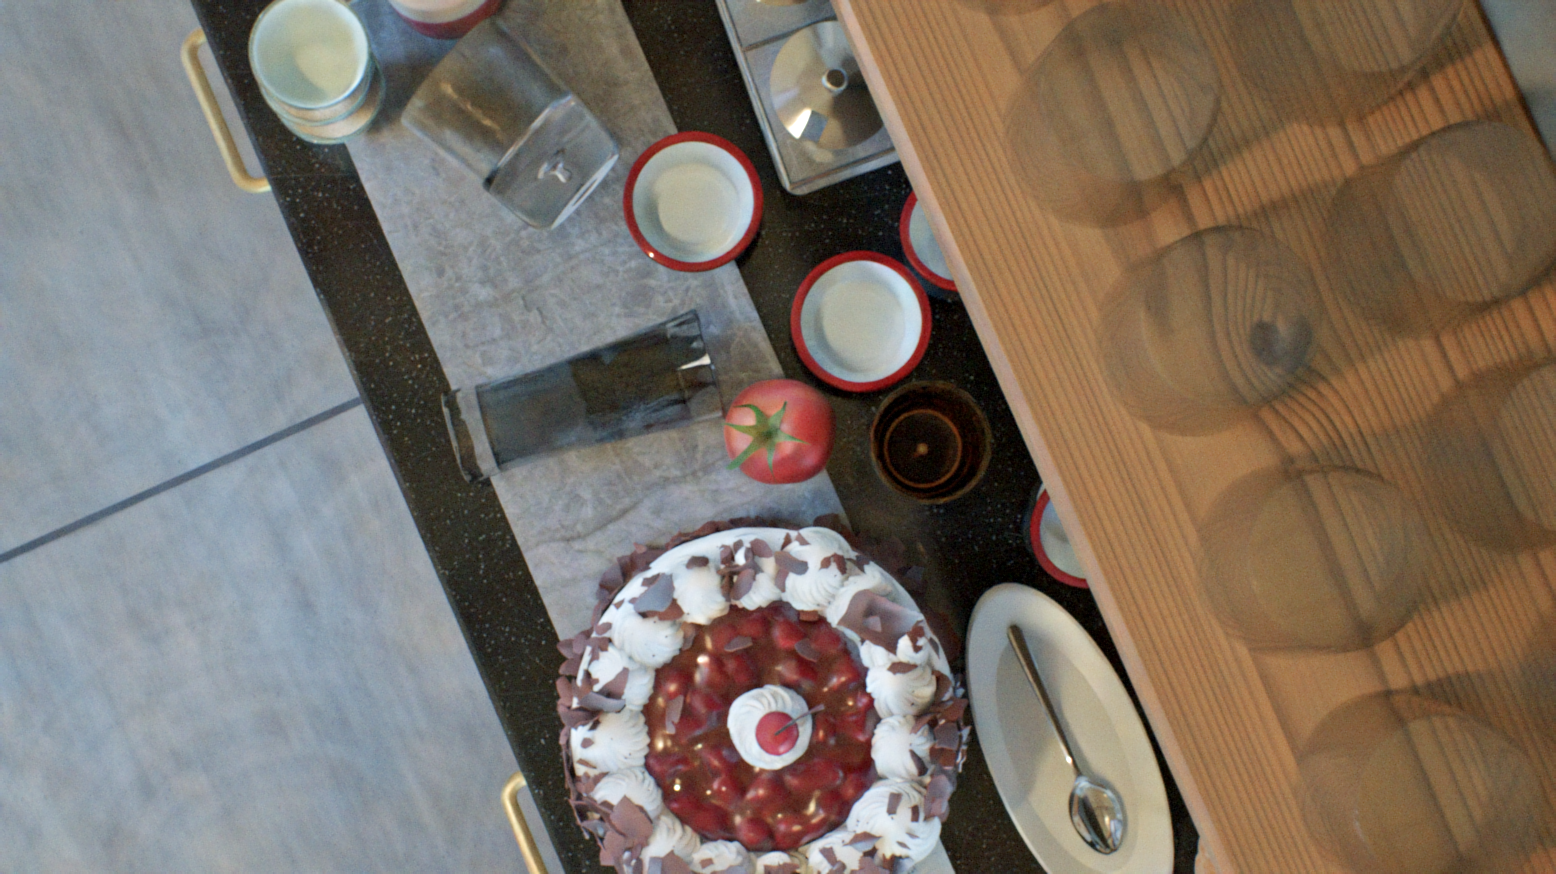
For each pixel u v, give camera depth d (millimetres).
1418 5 1064
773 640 1357
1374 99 1061
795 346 1484
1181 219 1058
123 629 2399
